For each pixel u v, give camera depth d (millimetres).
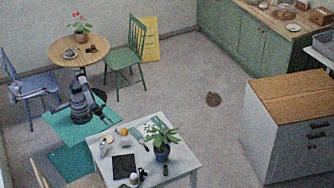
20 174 3643
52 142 3966
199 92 4580
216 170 3653
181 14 5449
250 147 3678
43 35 4643
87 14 4758
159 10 5231
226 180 3559
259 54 4435
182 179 3574
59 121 3394
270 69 4346
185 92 4583
